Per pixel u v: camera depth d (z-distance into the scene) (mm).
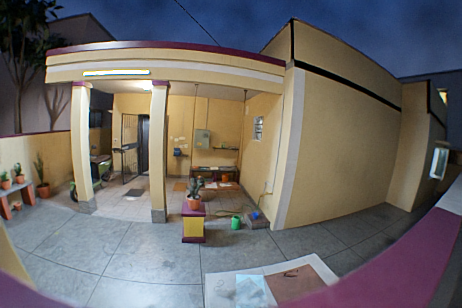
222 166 4826
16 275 121
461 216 270
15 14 1126
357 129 2628
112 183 3674
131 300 996
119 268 1341
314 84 2274
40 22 1774
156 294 1150
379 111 2750
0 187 1142
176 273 1491
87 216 2092
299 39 2112
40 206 1798
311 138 2399
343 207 2880
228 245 2120
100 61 1870
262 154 3273
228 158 5123
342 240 2089
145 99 4342
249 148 4112
